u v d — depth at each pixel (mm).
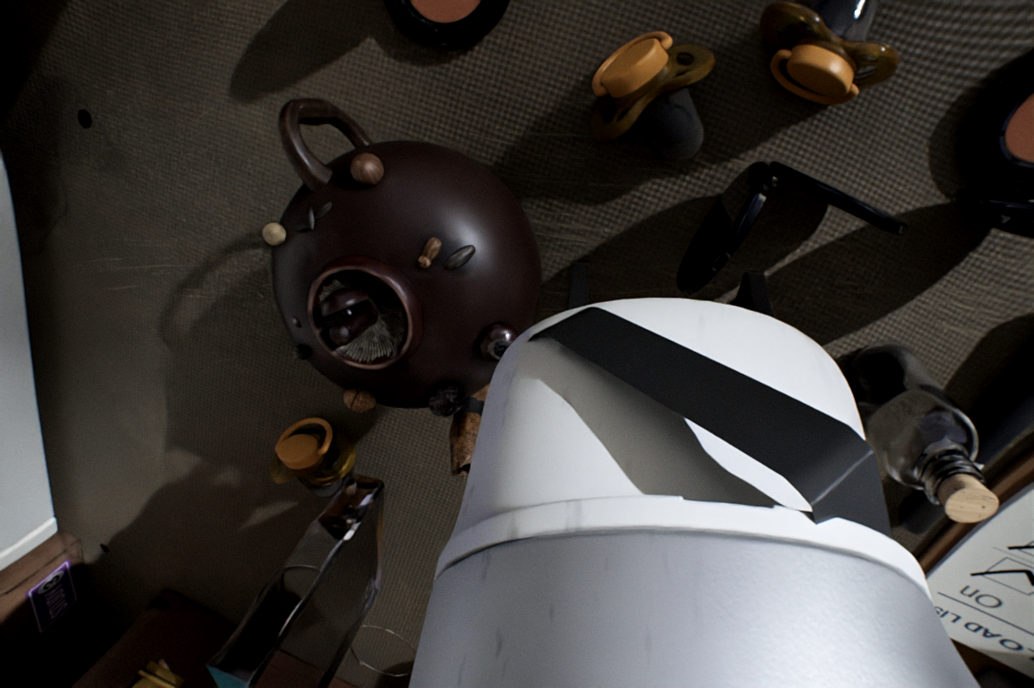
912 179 227
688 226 260
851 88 198
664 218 261
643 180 257
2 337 356
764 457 66
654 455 82
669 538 61
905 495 288
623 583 59
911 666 54
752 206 199
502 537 72
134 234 335
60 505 486
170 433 398
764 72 227
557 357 102
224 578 456
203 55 278
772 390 76
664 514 63
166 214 323
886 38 209
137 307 358
